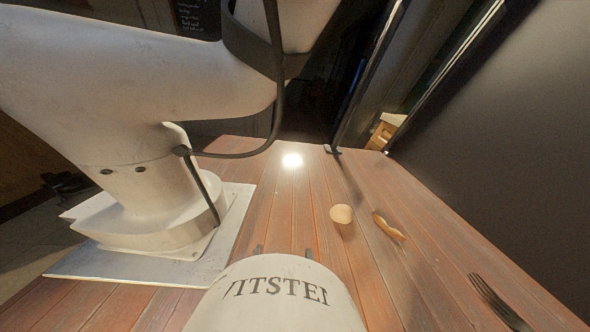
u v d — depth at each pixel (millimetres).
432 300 180
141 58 83
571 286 187
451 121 361
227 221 231
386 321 159
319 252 216
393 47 1320
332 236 240
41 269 631
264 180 347
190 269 172
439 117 392
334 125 3208
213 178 226
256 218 254
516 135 255
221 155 122
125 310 146
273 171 383
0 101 71
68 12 1173
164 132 125
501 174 264
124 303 151
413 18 1191
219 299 59
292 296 57
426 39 1238
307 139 2303
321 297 60
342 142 2046
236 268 75
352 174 410
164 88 93
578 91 207
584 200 189
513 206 244
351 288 182
